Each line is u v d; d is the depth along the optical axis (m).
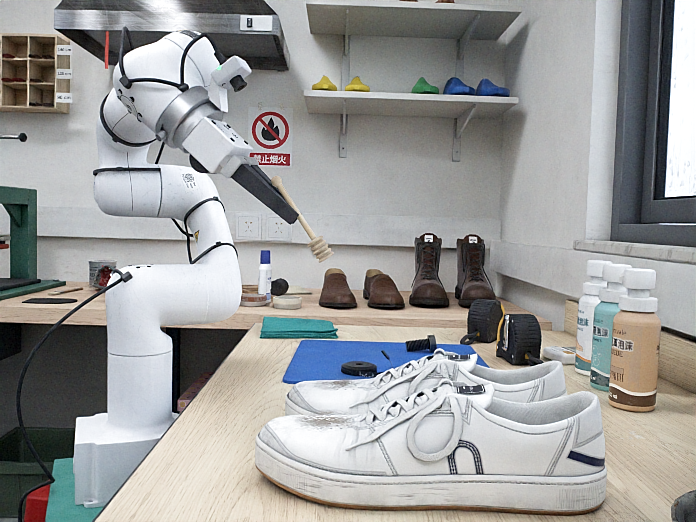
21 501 0.754
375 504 0.489
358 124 2.090
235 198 2.099
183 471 0.556
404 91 2.086
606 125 1.356
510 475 0.490
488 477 0.491
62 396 2.132
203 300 0.798
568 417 0.538
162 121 0.685
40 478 1.685
